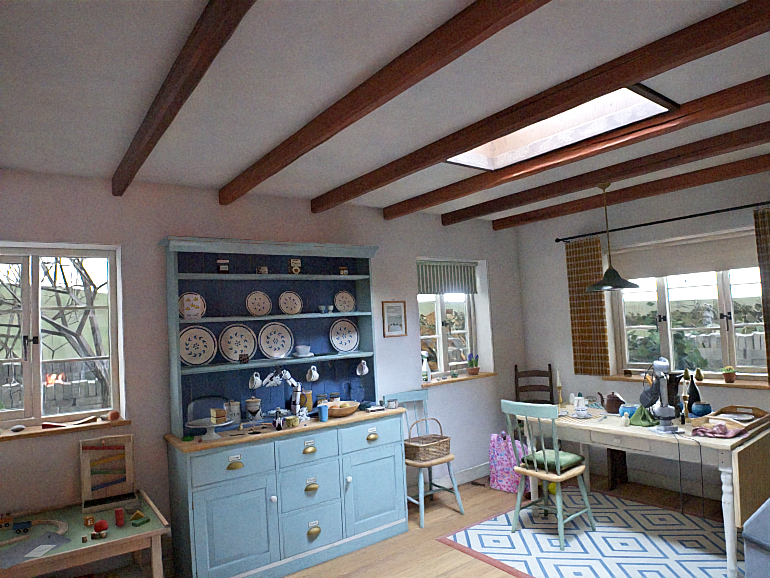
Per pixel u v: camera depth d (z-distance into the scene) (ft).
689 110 7.336
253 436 9.449
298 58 5.687
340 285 12.669
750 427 9.108
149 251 10.068
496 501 13.050
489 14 4.632
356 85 6.438
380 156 9.341
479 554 10.110
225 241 10.174
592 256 14.398
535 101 7.002
